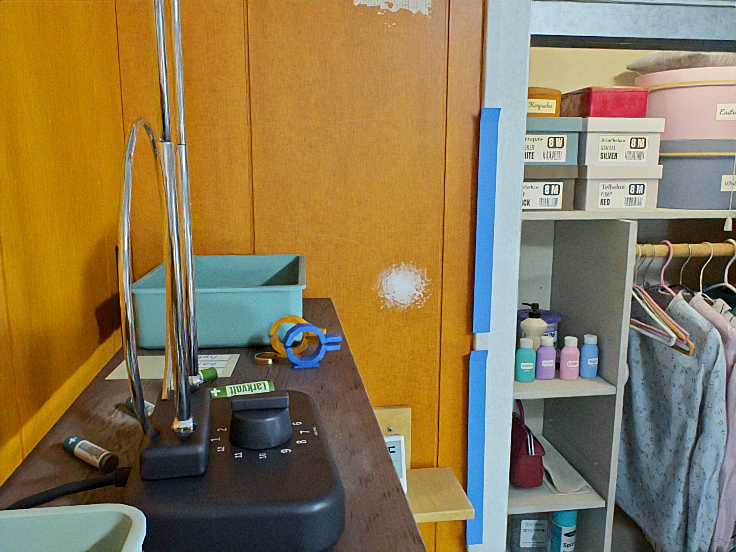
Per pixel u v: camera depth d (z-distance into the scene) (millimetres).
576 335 1689
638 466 1639
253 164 776
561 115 1616
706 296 1539
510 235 829
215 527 261
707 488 1391
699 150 1501
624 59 1750
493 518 903
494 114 787
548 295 1850
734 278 1923
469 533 896
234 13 741
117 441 388
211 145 765
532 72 1722
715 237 1888
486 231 817
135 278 782
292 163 782
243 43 749
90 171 614
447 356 858
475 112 801
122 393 469
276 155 778
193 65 746
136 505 263
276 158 778
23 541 220
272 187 784
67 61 554
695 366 1406
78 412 433
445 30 780
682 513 1476
